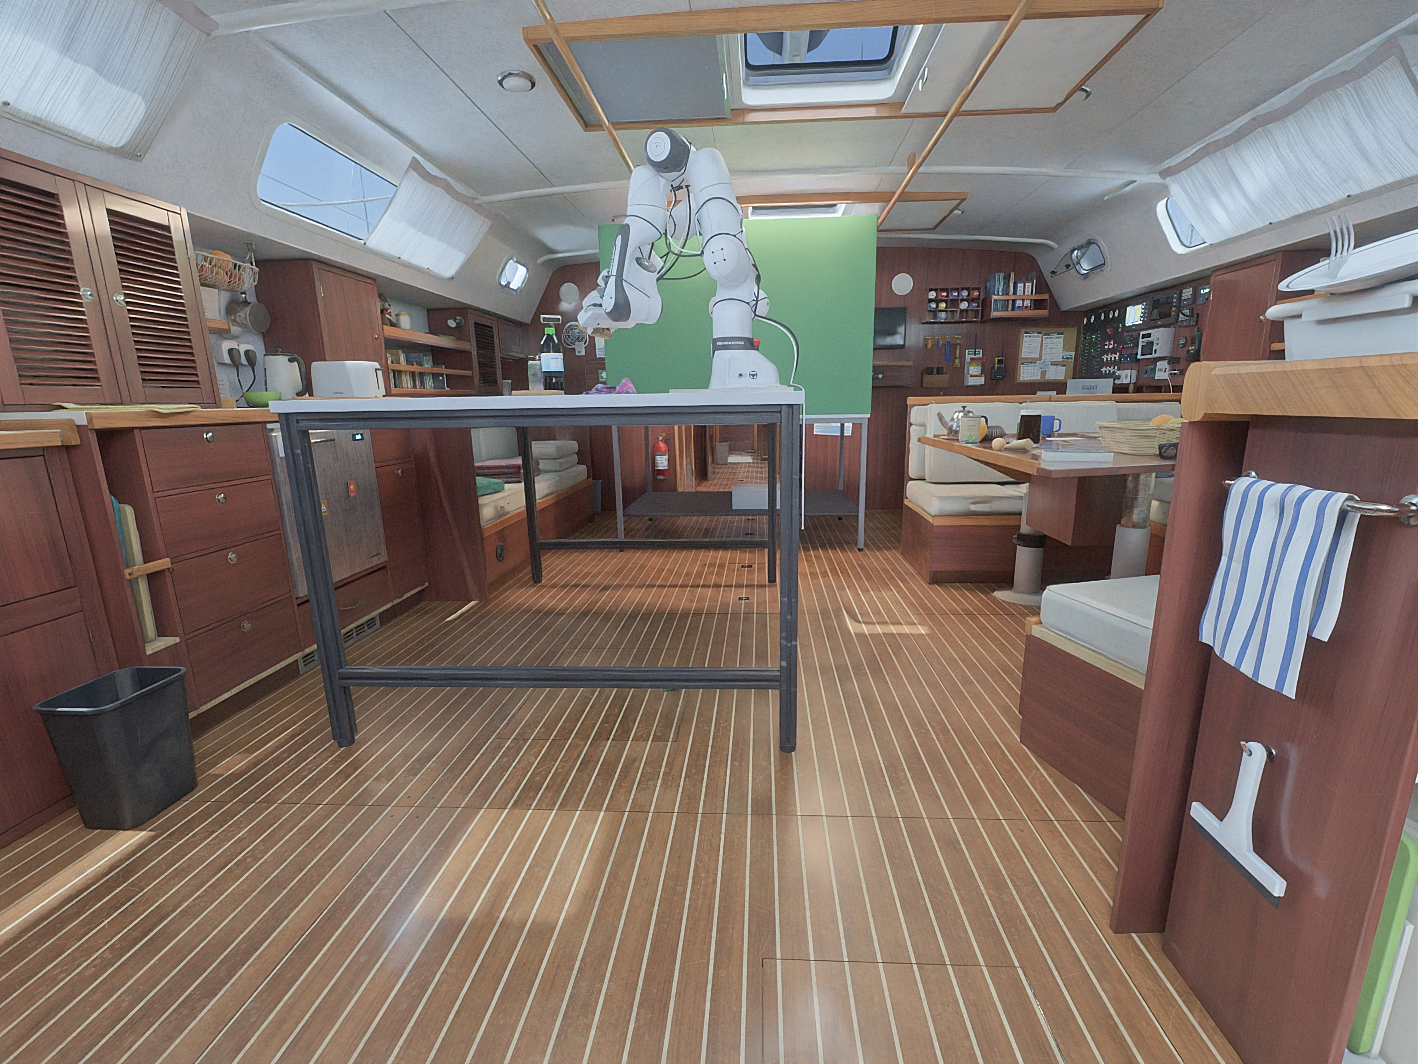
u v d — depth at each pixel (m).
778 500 3.942
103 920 1.131
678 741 1.703
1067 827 1.336
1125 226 3.602
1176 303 3.655
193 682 1.702
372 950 1.062
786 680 1.595
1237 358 3.078
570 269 4.904
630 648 2.351
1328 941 0.728
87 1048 0.903
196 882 1.220
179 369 1.913
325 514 2.198
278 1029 0.928
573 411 1.469
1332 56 2.018
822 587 3.071
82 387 1.632
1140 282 3.741
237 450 1.849
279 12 1.698
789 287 3.455
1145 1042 0.888
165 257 1.950
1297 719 0.771
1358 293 0.668
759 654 2.276
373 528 2.478
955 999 0.959
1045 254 4.548
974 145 2.848
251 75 1.963
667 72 2.133
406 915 1.134
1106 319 4.431
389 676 1.644
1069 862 1.236
